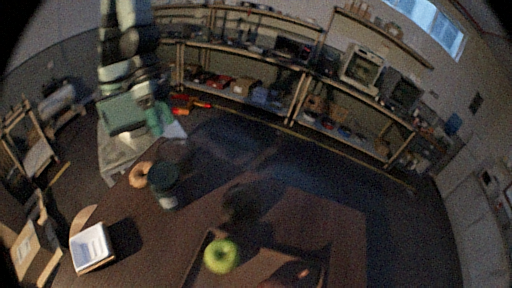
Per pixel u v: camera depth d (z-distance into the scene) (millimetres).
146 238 321
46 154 737
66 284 145
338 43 1822
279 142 1890
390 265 1136
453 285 943
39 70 534
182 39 1656
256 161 1610
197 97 1991
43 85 628
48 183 730
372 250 1223
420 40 1172
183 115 1820
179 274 294
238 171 530
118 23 273
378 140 2088
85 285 177
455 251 1349
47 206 623
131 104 492
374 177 1934
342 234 461
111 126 475
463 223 1444
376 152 2065
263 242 399
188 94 2166
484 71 867
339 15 1541
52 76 784
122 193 369
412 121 1737
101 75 362
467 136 1726
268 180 536
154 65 284
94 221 287
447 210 1946
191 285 283
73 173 928
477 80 1058
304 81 2362
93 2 733
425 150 1680
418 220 1612
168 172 332
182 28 1649
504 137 922
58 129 1112
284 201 497
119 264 254
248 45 1756
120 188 375
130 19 188
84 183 930
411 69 1637
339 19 1581
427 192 2129
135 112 526
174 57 2520
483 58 753
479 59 824
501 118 967
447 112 1726
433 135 1821
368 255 1183
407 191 1954
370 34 1572
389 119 2292
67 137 1111
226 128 1834
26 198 489
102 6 190
